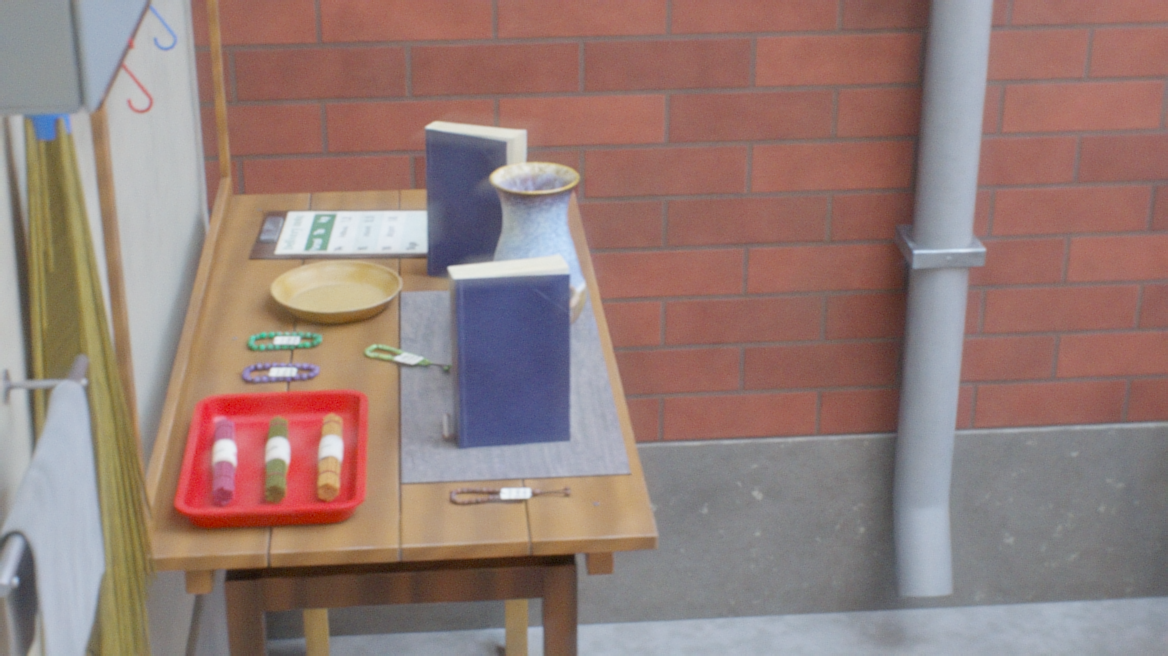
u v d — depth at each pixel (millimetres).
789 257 2676
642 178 2611
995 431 2807
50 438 1207
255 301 2188
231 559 1680
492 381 1825
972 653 2812
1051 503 2863
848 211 2655
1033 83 2601
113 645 1400
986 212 2673
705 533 2836
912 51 2569
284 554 1682
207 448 1851
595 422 1902
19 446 1354
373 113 2544
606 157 2595
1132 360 2786
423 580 1748
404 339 2085
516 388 1832
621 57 2540
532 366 1825
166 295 2145
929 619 2895
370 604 1754
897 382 2769
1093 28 2577
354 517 1735
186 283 2328
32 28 906
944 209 2561
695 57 2548
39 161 1338
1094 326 2758
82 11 905
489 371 1821
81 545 1257
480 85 2540
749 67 2560
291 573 1743
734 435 2783
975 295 2723
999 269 2710
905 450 2725
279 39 2494
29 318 1403
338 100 2533
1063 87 2607
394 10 2490
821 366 2749
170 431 1831
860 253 2683
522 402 1839
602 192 2615
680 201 2629
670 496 2806
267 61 2504
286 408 1912
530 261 1814
